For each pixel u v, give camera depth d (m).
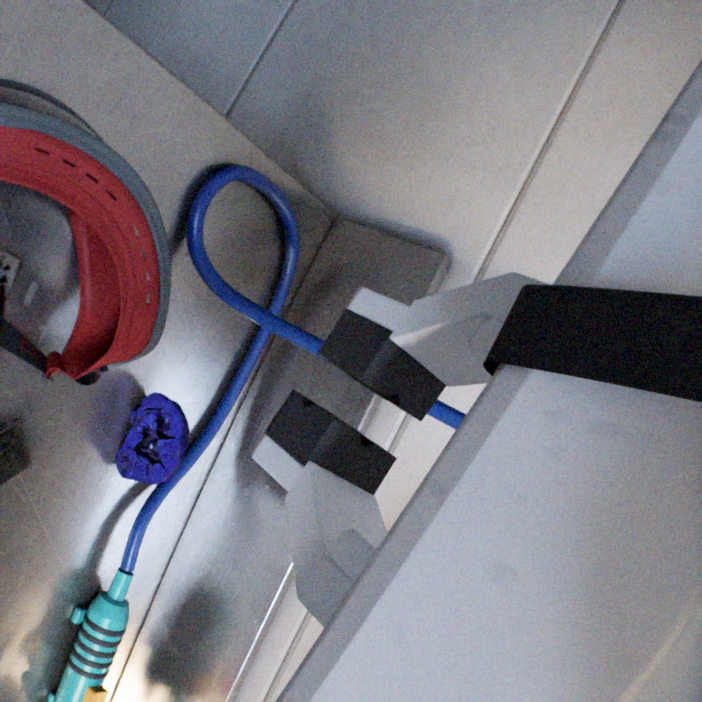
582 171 0.435
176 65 0.611
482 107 0.469
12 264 0.303
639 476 0.071
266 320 0.395
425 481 0.089
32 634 0.443
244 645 0.497
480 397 0.088
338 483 0.121
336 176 0.516
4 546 0.392
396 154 0.495
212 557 0.515
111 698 0.548
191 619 0.519
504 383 0.086
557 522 0.075
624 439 0.073
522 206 0.451
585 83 0.438
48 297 0.340
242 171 0.392
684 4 0.410
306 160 0.530
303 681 0.090
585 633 0.069
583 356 0.077
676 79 0.411
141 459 0.430
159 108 0.334
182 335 0.434
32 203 0.305
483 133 0.467
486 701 0.074
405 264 0.468
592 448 0.075
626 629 0.067
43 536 0.415
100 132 0.314
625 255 0.080
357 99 0.515
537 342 0.083
